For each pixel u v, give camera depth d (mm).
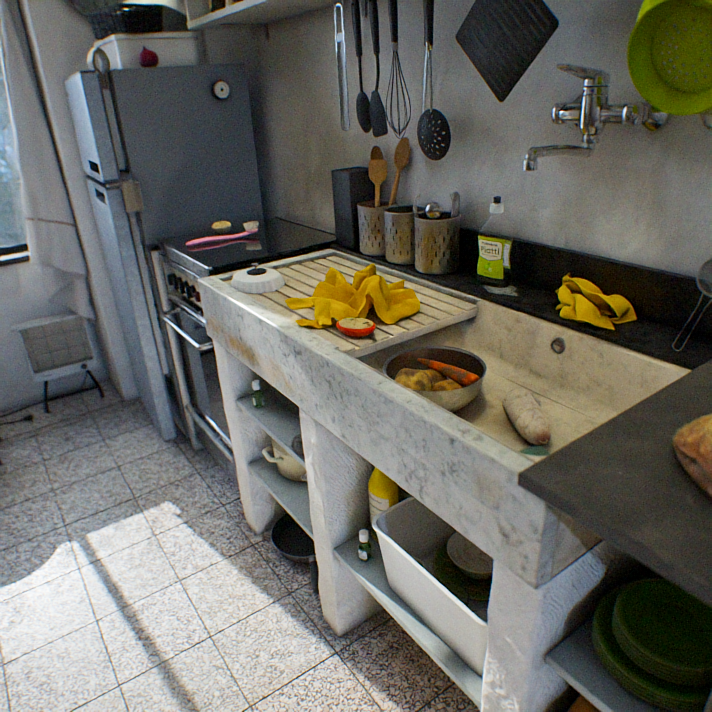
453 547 1277
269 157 2253
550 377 1159
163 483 2172
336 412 1093
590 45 1061
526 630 815
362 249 1650
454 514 861
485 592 1200
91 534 1930
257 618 1584
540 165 1236
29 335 2628
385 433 962
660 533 578
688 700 722
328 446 1263
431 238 1404
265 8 1627
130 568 1779
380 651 1469
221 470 2230
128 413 2678
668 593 850
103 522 1983
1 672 1453
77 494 2135
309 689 1382
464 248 1472
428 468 884
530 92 1200
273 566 1759
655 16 738
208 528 1931
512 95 1239
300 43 1846
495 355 1272
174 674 1435
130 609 1631
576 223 1204
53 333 2681
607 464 688
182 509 2028
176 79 1902
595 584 873
